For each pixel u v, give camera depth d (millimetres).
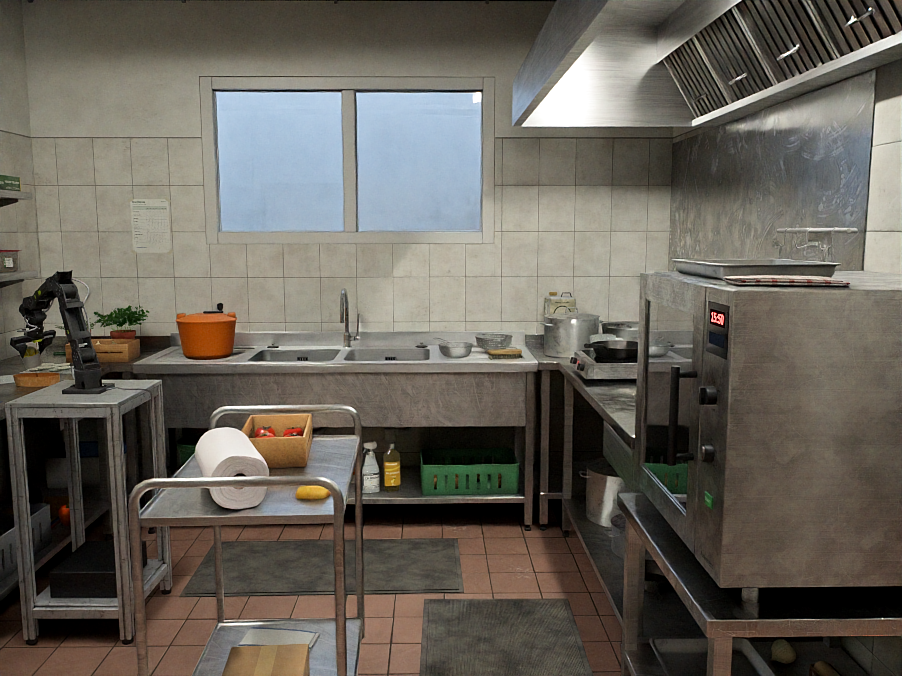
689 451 1933
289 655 2282
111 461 2861
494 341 4181
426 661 2834
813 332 1659
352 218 4422
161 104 4315
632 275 4487
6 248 4072
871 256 2406
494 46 4303
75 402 2842
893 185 2290
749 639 2522
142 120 4325
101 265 4428
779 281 1726
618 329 4172
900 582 1738
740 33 2865
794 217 2906
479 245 4450
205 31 4267
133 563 1868
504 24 4289
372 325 4501
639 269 4483
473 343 4505
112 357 3938
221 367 3912
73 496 3314
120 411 2864
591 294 4498
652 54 3653
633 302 4509
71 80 4290
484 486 4081
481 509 4400
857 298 1650
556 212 4431
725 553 1722
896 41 2071
